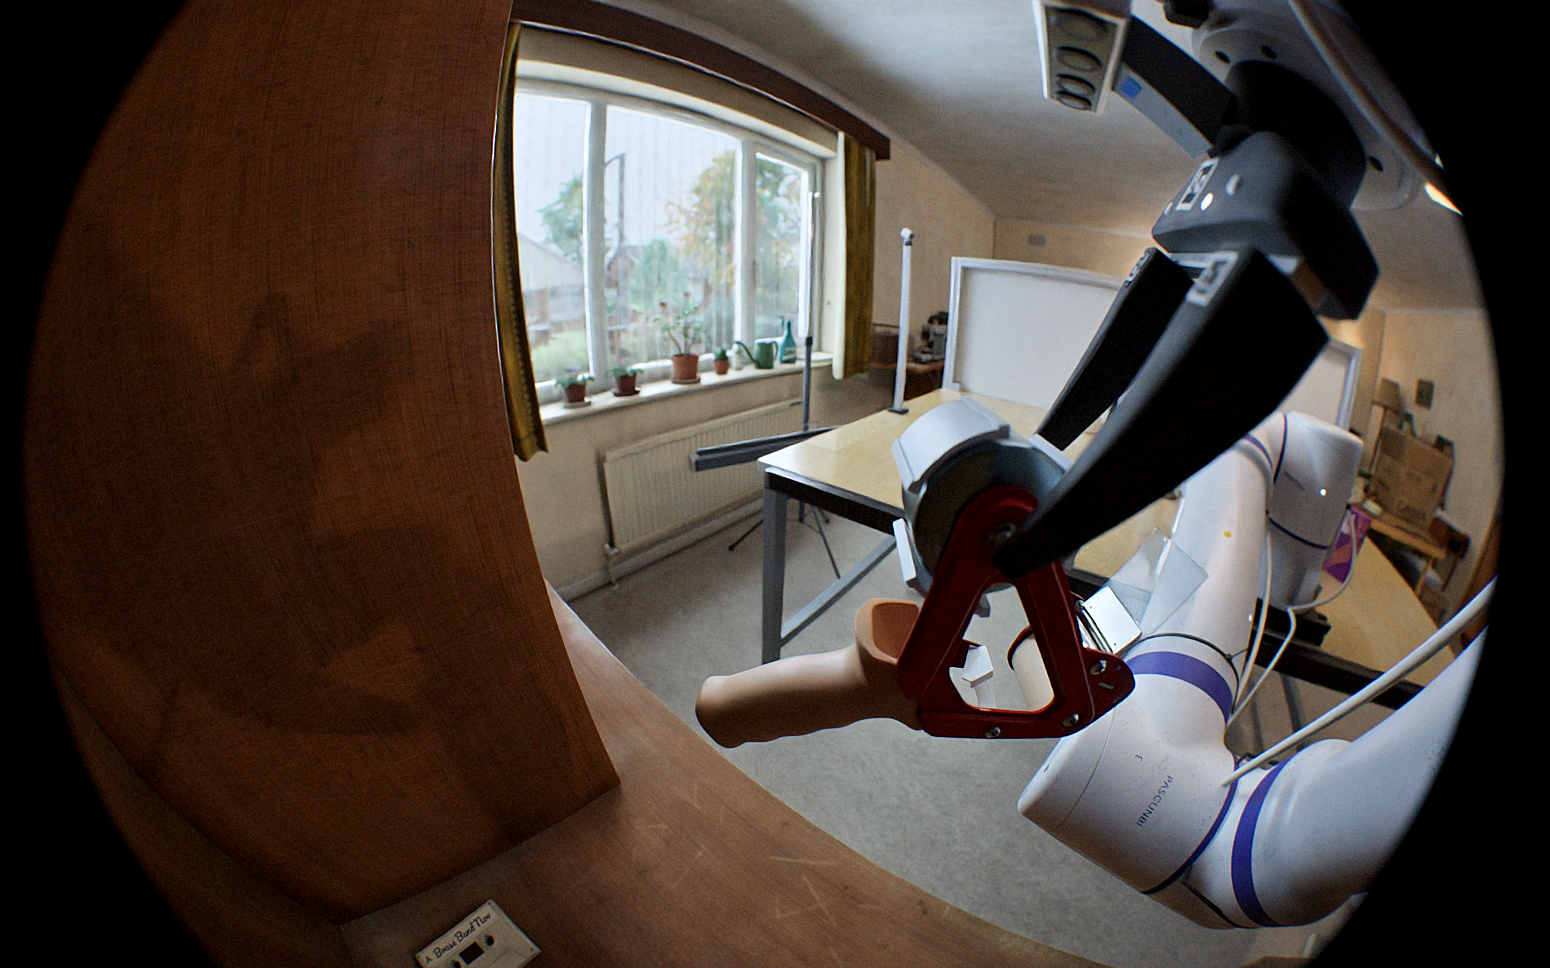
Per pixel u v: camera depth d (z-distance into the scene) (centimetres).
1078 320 142.1
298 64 5.9
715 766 37.6
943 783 93.9
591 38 101.0
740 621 162.5
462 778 21.7
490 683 23.0
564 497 157.4
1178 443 7.0
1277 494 34.7
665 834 30.0
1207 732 17.4
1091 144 186.2
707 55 116.6
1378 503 65.6
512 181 96.5
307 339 11.9
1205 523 32.0
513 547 22.9
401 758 18.1
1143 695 23.1
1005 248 473.6
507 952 15.6
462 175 15.0
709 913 23.0
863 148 205.0
